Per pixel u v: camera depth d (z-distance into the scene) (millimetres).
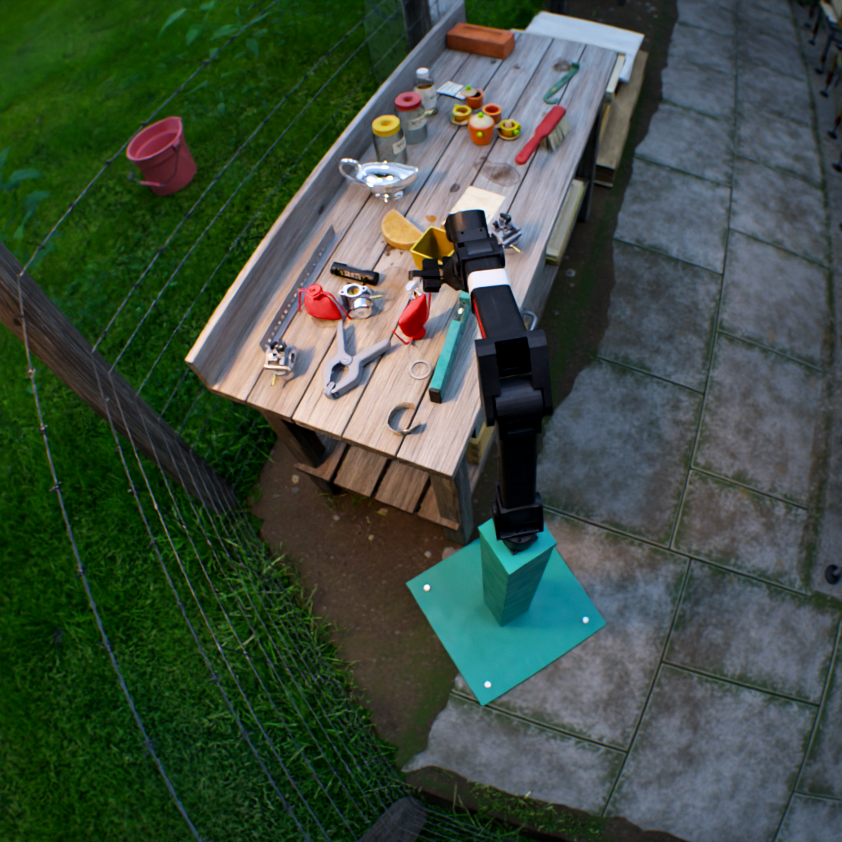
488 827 1470
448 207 1439
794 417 1941
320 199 1446
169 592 1897
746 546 1775
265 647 1782
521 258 1346
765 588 1707
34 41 4598
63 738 1695
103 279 2577
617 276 2273
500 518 954
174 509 2027
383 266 1376
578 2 3350
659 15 3238
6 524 2044
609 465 1952
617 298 2229
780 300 2158
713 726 1549
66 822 1552
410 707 1695
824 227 2310
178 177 2728
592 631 1721
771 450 1901
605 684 1658
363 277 1341
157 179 2681
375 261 1386
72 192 2960
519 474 853
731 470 1891
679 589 1750
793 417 1942
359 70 3061
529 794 1541
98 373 1218
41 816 1557
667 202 2430
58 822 1544
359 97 2887
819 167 2490
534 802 1526
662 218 2390
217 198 2694
